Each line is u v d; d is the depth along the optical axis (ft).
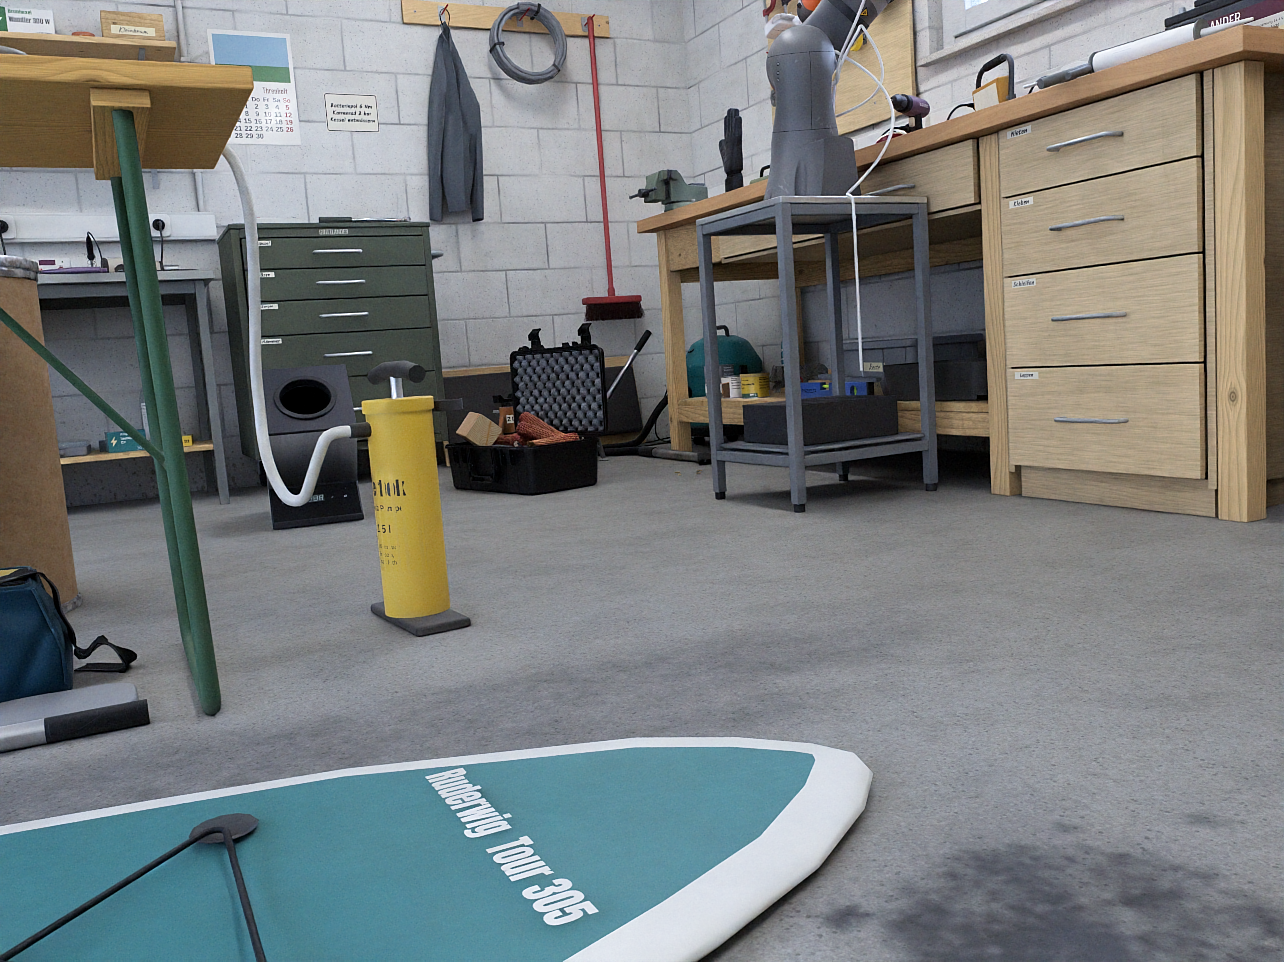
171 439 4.061
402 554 5.478
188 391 13.322
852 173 8.587
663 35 15.890
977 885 2.548
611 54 15.540
